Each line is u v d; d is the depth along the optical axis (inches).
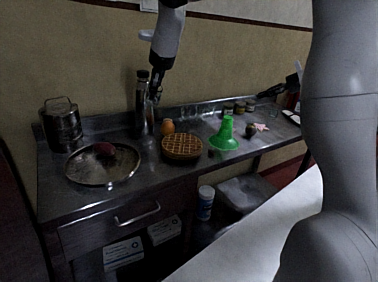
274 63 57.02
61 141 30.24
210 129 43.36
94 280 40.73
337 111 10.51
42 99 31.64
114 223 27.10
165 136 35.76
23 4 26.85
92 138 35.73
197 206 53.90
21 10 26.95
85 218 24.23
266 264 22.72
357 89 10.17
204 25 40.63
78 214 23.30
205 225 53.95
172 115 44.75
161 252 46.63
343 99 10.33
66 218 22.69
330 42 11.40
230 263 22.41
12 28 27.19
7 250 32.30
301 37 58.28
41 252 35.67
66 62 31.15
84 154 31.62
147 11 33.77
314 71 11.38
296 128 48.36
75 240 24.89
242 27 45.76
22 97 30.33
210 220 55.45
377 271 11.21
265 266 22.52
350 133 10.48
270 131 45.52
